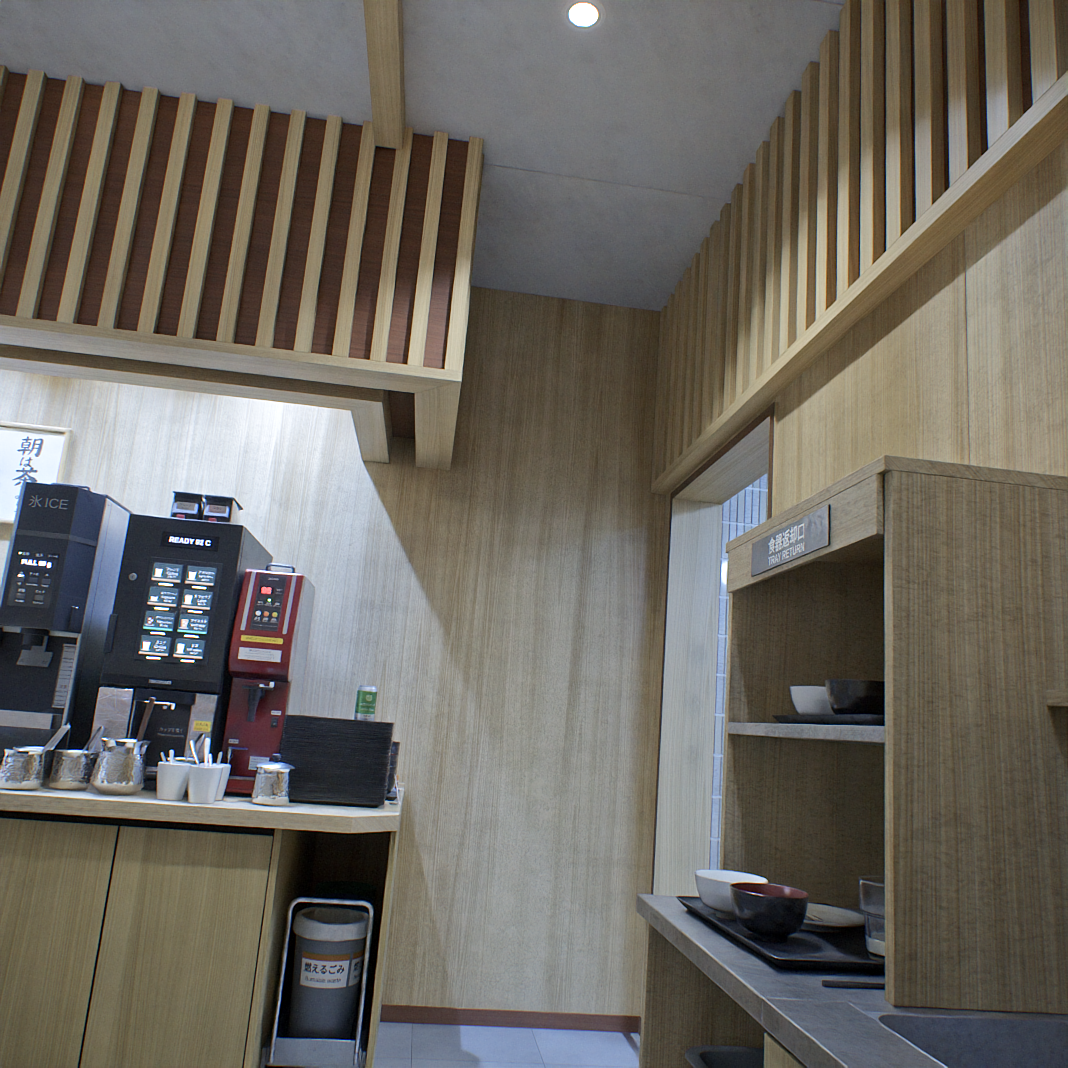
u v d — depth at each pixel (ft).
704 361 10.732
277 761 8.486
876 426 6.593
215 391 9.846
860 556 5.368
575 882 11.393
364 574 11.812
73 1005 7.502
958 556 3.644
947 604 3.597
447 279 9.265
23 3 8.171
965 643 3.574
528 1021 10.984
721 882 4.486
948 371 5.708
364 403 9.842
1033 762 3.513
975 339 5.446
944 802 3.436
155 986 7.608
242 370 9.154
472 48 8.274
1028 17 5.020
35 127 8.987
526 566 12.112
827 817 5.286
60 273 8.756
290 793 8.445
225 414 11.991
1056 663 3.608
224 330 8.761
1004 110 5.000
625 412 12.732
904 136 6.221
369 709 9.363
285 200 9.108
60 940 7.584
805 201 7.848
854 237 6.898
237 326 8.880
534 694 11.790
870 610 5.574
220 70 8.834
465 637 11.820
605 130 9.257
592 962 11.231
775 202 8.637
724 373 9.895
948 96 5.618
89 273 8.793
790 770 5.312
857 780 5.352
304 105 9.249
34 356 9.383
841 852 5.256
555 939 11.228
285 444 12.016
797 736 4.328
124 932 7.658
